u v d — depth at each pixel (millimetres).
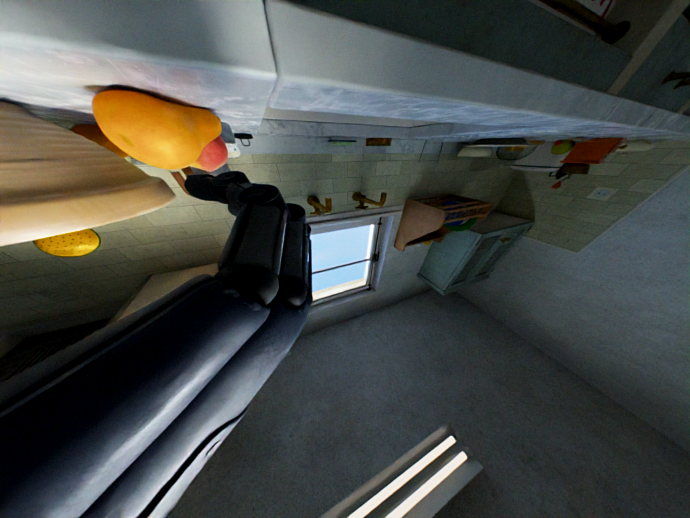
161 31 90
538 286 1373
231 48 102
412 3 144
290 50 111
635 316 1011
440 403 1173
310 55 116
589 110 264
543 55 218
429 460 907
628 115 316
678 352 924
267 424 1082
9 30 76
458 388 1247
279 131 507
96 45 86
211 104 180
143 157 154
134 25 86
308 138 610
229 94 148
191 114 170
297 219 77
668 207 836
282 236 52
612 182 947
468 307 1893
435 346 1515
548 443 1014
